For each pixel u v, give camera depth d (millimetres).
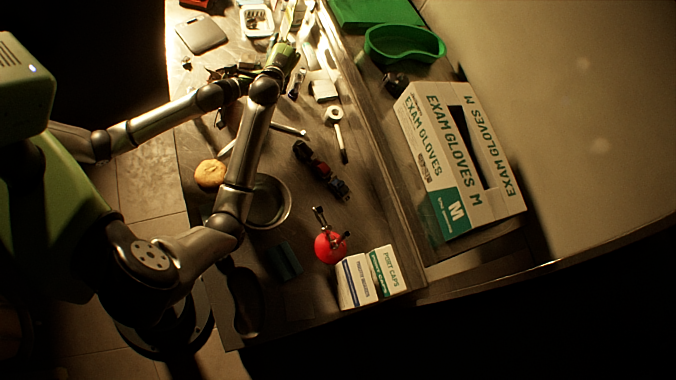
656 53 270
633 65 314
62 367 1191
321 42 1164
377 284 847
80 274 384
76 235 360
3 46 213
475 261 734
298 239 937
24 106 218
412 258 944
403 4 671
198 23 1081
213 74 895
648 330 1870
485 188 508
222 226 737
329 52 1127
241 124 768
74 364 1226
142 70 1895
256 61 1085
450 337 1865
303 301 880
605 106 381
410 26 622
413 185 526
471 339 1897
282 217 902
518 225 566
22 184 321
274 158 1000
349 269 792
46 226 336
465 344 1874
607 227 418
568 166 473
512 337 1981
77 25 1858
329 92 1117
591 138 420
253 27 1143
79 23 1868
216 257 644
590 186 439
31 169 326
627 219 380
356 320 1754
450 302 1944
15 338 907
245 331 808
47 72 243
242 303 831
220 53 1079
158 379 1361
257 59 1110
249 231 906
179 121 799
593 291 2372
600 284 2433
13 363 968
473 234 529
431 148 499
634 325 2219
